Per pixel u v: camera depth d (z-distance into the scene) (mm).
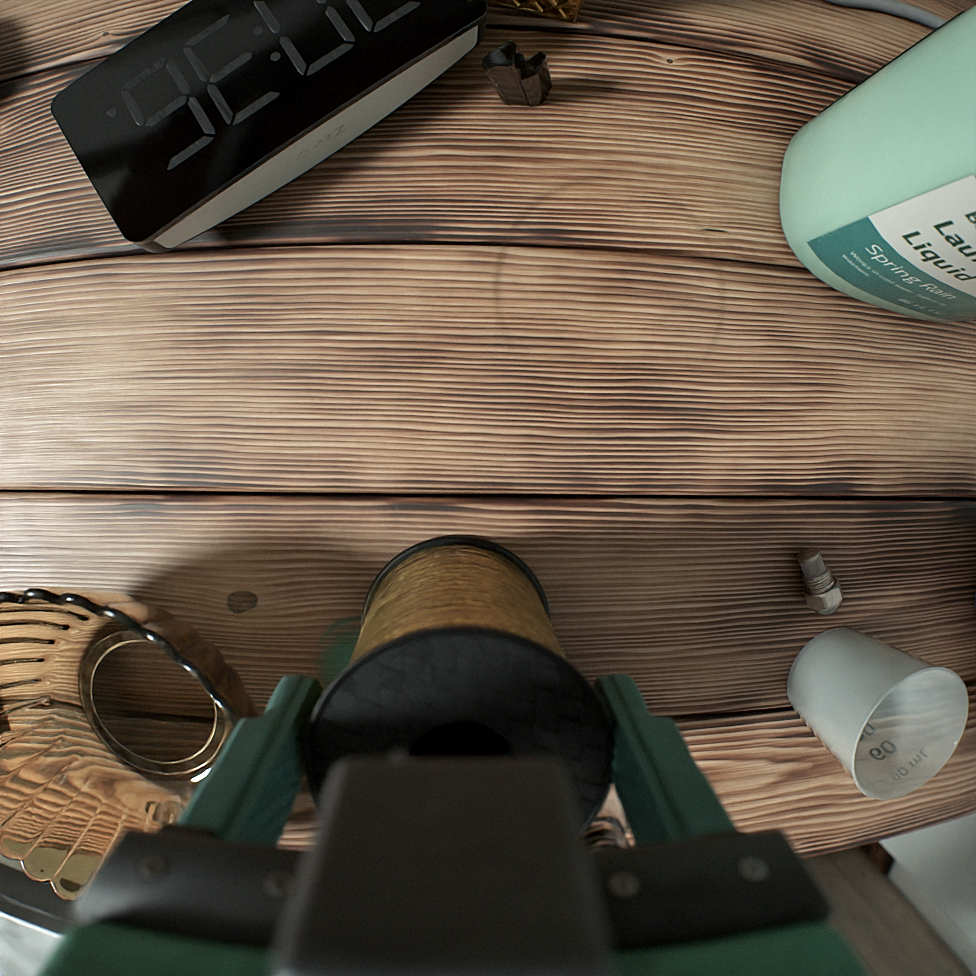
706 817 104
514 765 73
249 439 228
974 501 245
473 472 233
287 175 206
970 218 132
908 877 1123
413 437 231
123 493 233
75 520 231
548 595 242
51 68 201
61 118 174
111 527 232
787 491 239
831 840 271
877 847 1252
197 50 177
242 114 182
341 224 217
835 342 230
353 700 139
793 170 204
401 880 54
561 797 67
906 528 244
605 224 220
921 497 251
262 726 136
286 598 239
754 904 69
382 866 56
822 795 265
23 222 211
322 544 236
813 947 59
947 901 360
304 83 181
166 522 232
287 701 149
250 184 195
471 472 233
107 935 60
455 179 216
